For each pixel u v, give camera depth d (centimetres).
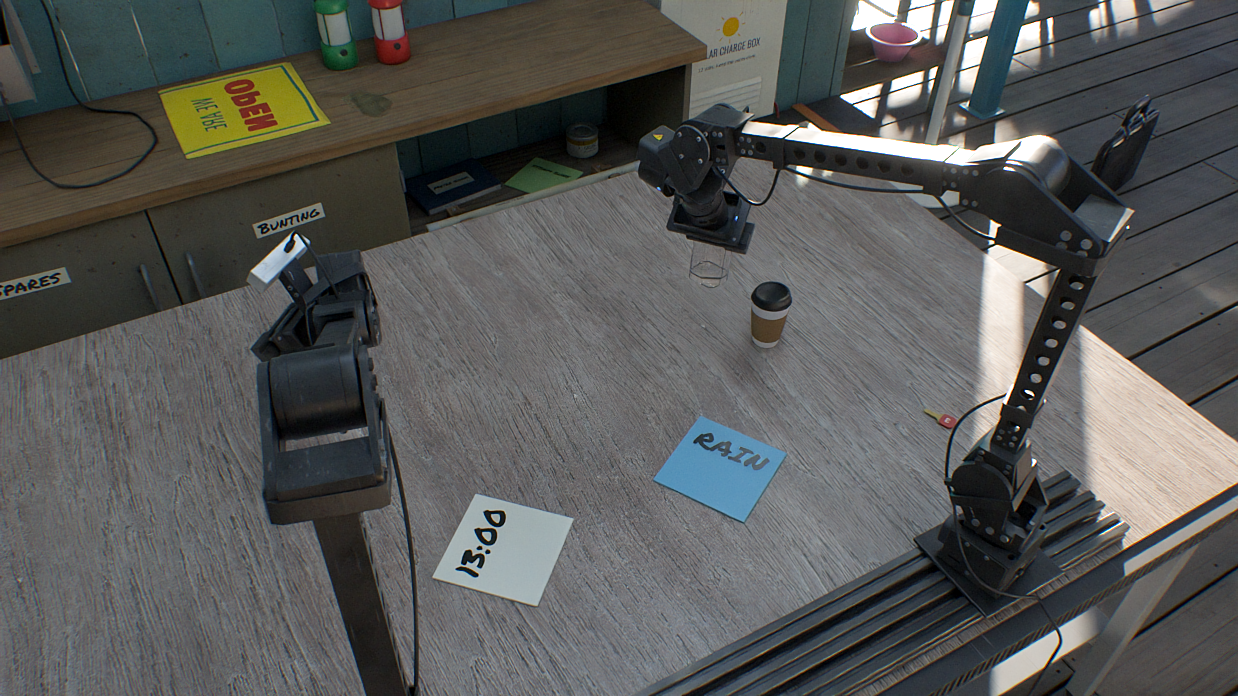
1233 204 325.0
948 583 124.4
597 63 210.9
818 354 160.4
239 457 143.0
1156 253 304.4
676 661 119.4
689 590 126.9
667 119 238.7
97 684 116.4
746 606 125.2
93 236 174.6
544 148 258.8
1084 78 390.6
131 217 176.0
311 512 68.9
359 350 74.8
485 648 120.5
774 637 118.5
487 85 203.2
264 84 202.3
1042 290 290.4
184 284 189.7
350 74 206.4
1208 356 269.2
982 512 117.8
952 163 98.3
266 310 167.6
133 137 186.9
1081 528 134.6
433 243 182.1
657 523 134.8
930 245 182.9
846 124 292.6
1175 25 429.0
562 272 176.0
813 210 191.1
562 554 130.9
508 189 244.2
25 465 141.5
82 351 159.6
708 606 125.1
